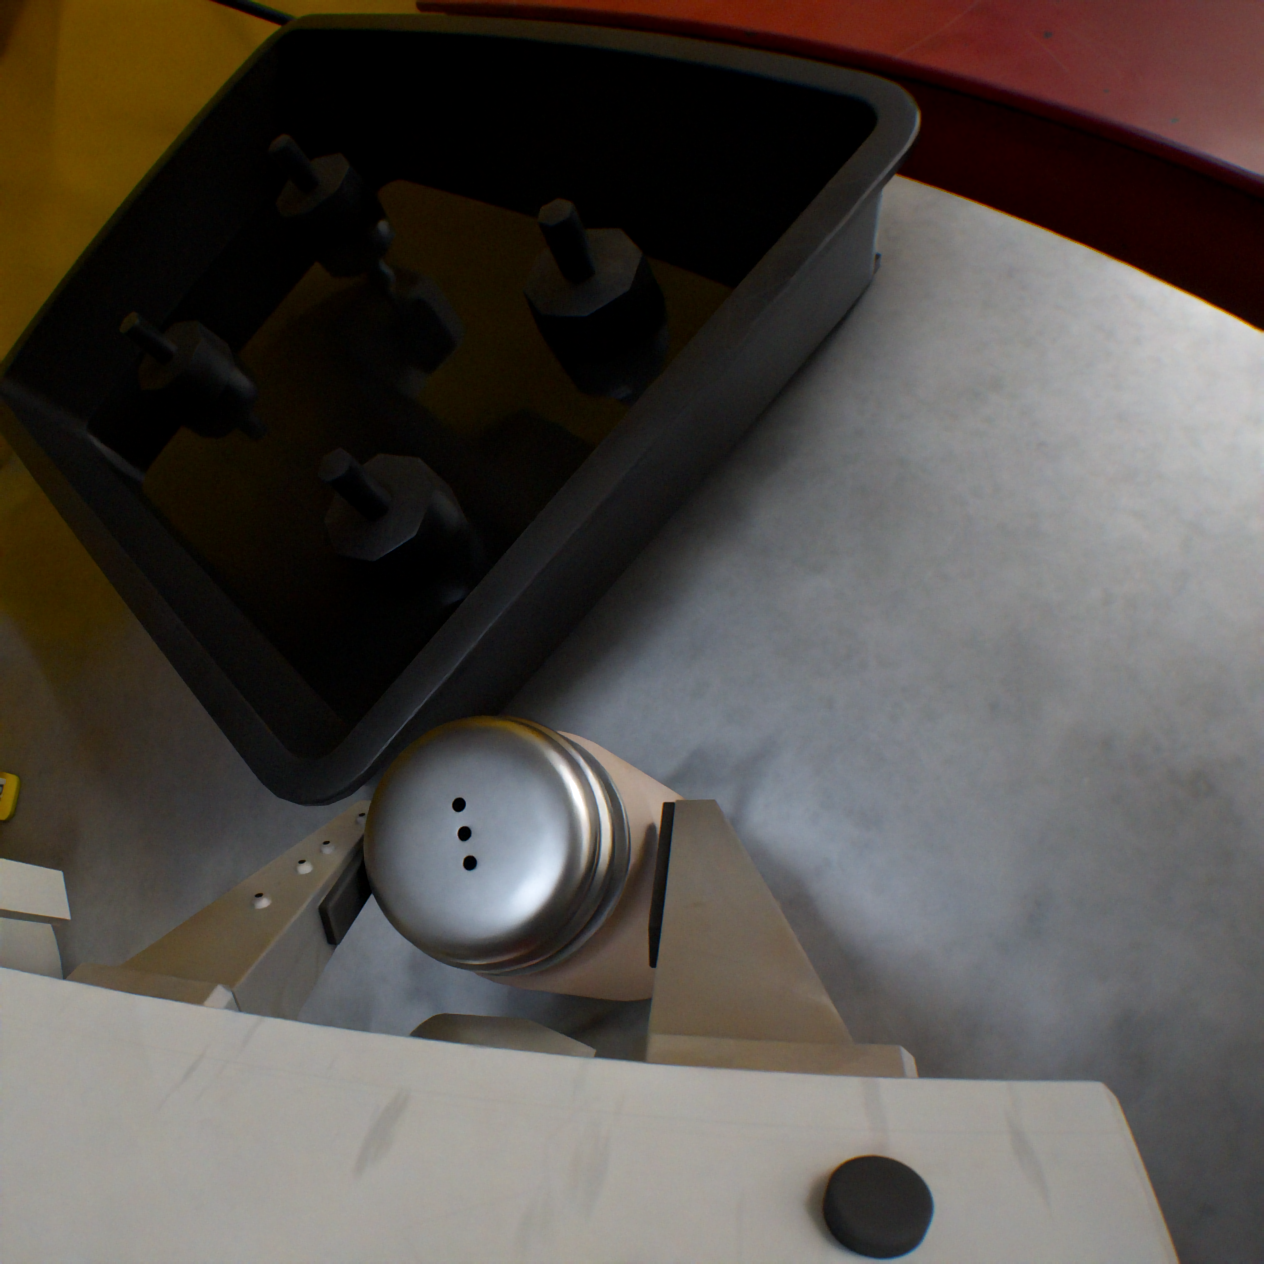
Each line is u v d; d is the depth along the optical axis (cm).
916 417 18.3
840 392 19.6
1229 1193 11.0
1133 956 13.4
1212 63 13.4
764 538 20.1
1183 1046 12.4
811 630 19.0
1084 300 16.1
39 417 36.0
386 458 24.1
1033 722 15.6
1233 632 13.2
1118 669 14.6
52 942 31.4
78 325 35.0
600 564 20.3
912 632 17.5
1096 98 15.4
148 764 30.9
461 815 11.2
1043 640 15.7
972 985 15.2
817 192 18.6
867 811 17.4
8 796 35.3
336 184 29.2
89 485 30.3
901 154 14.1
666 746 20.4
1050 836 14.9
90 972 10.0
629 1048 19.2
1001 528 16.7
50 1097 6.0
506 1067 5.4
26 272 39.1
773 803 18.6
